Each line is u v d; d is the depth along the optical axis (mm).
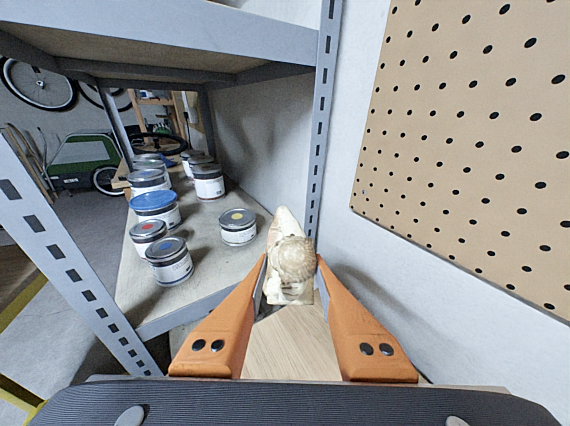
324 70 296
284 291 151
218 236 535
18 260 471
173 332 708
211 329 73
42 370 1022
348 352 66
